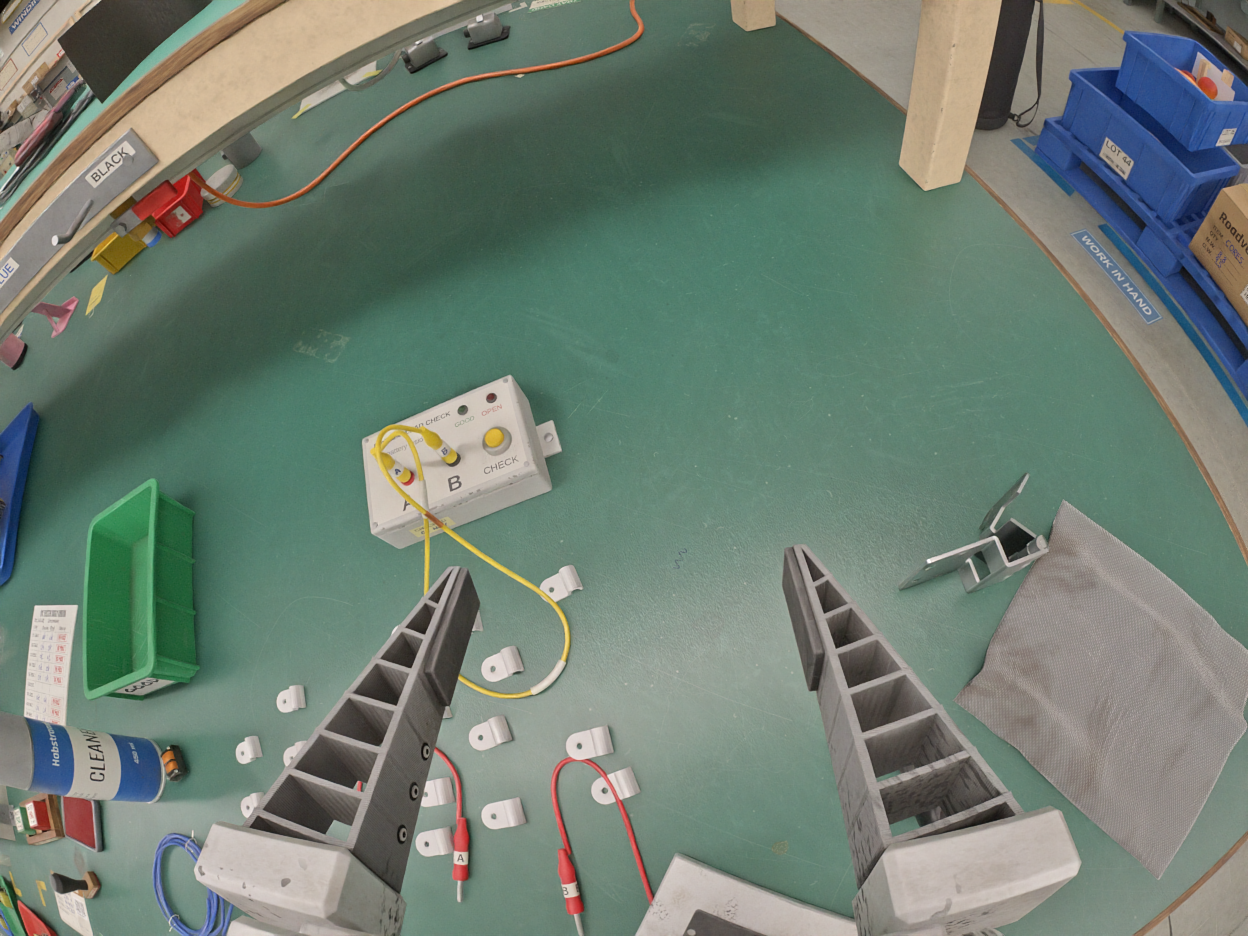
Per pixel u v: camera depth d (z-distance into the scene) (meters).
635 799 0.343
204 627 0.458
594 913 0.315
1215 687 0.273
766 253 0.504
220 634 0.451
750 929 0.287
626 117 0.637
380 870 0.078
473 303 0.546
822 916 0.282
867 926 0.068
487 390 0.444
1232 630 0.289
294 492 0.497
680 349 0.477
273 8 0.218
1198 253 1.053
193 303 0.683
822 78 0.613
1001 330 0.429
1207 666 0.284
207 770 0.398
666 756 0.352
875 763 0.090
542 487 0.435
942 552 0.370
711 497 0.419
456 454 0.418
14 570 0.571
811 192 0.528
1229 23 1.446
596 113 0.653
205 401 0.584
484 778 0.365
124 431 0.608
